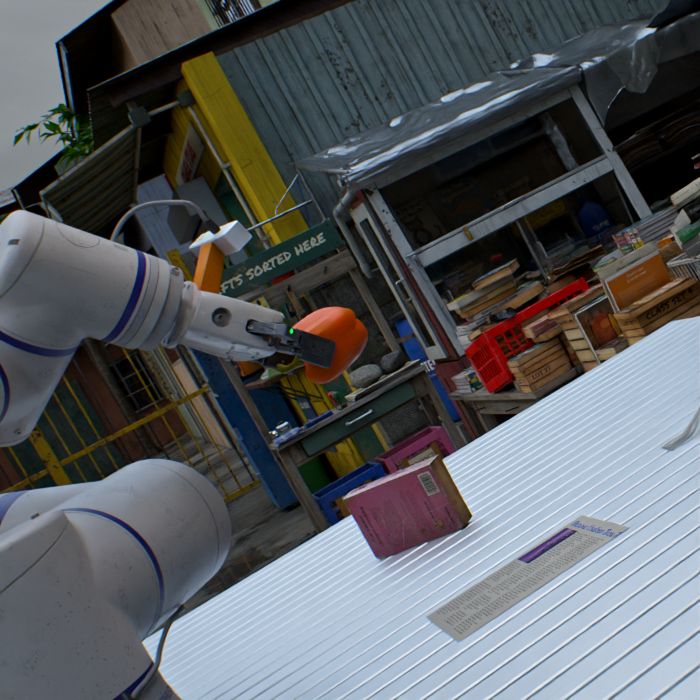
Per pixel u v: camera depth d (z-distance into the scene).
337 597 1.580
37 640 0.992
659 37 6.006
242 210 6.741
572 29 6.585
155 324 1.208
